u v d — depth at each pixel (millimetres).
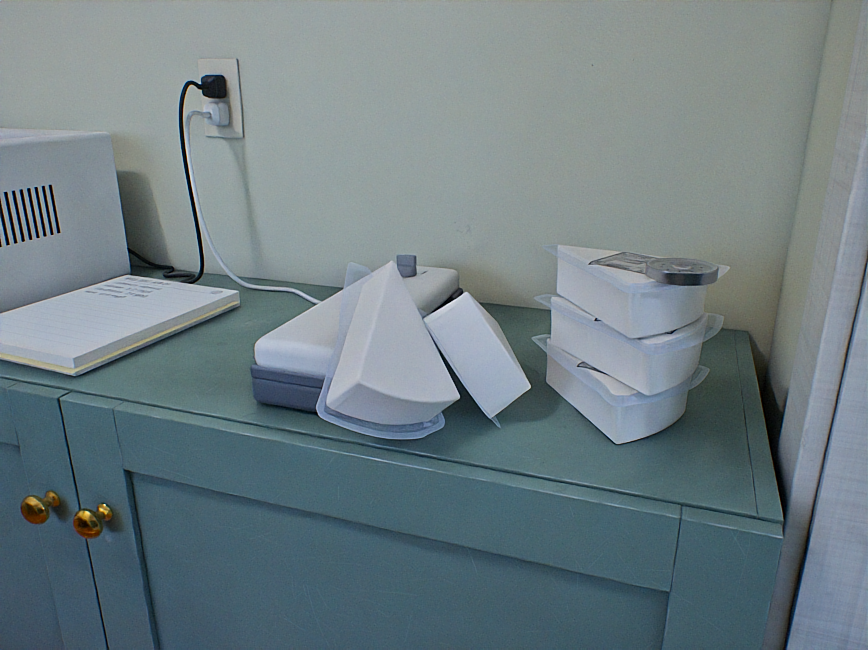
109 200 1096
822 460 539
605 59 862
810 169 768
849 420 517
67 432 727
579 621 590
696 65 830
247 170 1087
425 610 646
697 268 579
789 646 591
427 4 914
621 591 567
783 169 833
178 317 892
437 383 608
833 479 534
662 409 633
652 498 544
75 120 1171
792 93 806
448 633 645
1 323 861
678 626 550
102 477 730
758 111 823
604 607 577
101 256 1093
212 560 724
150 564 761
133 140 1143
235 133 1068
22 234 957
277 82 1023
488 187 964
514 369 636
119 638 810
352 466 611
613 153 894
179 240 1176
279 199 1084
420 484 592
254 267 1141
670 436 635
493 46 903
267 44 1009
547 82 894
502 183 956
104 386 737
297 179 1062
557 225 948
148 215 1181
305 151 1042
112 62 1109
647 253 919
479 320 632
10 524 826
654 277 574
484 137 944
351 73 980
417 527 608
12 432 758
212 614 752
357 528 642
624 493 551
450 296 897
